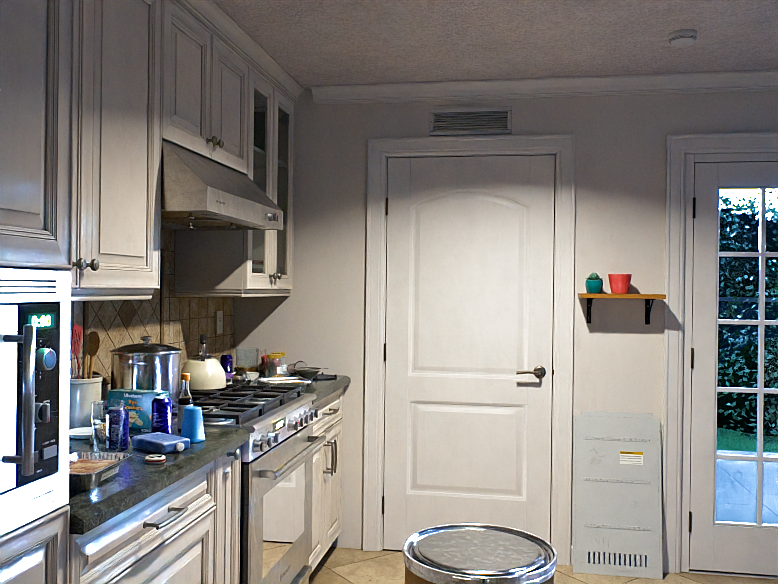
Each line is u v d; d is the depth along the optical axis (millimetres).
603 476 3614
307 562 3119
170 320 3249
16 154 1305
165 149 2428
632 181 3636
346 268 3880
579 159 3679
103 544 1607
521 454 3734
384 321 3846
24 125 1326
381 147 3829
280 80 3621
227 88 2976
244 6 2774
